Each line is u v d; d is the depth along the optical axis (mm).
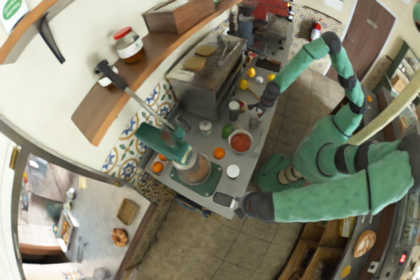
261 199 304
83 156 433
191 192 754
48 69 199
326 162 494
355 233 472
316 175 602
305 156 646
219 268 1173
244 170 779
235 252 1250
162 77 728
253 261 1172
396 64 733
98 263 451
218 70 681
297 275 842
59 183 1753
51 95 243
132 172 771
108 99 336
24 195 742
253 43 1218
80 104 356
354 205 126
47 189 1237
